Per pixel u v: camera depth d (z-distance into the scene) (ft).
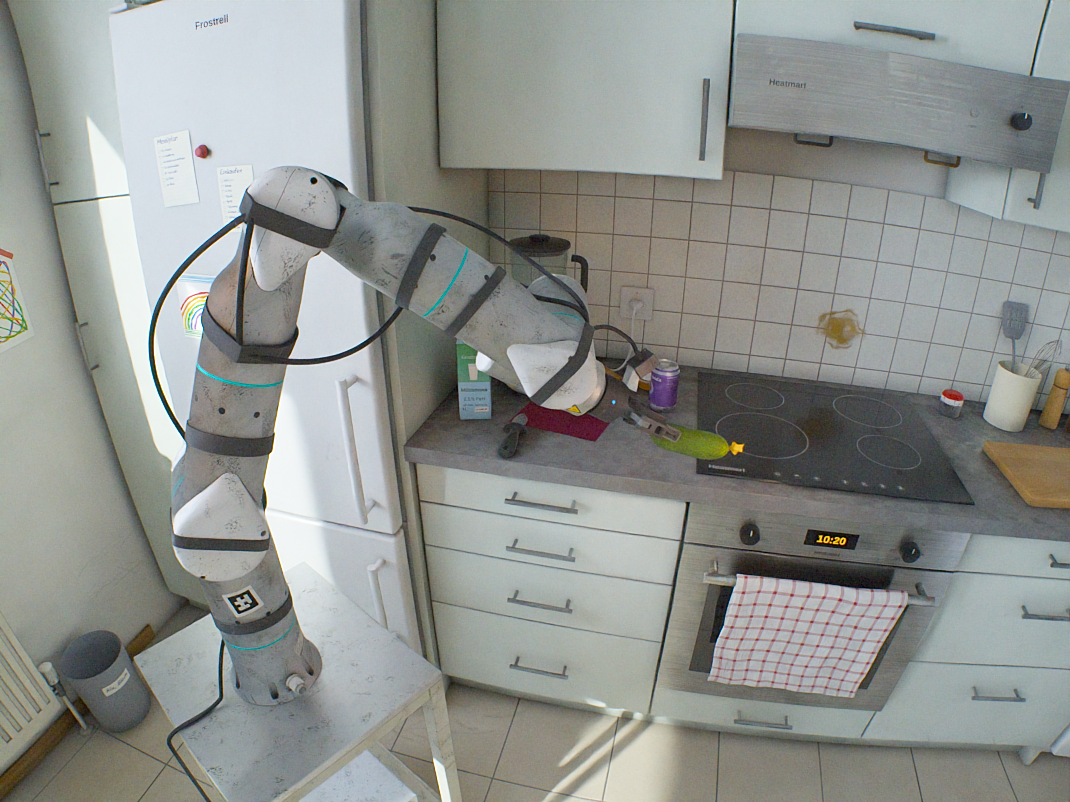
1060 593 3.509
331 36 2.887
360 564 4.614
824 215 4.591
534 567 4.497
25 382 4.241
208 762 2.448
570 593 4.530
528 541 4.396
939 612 3.829
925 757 4.667
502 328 2.407
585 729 5.281
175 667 2.948
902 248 4.525
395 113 3.368
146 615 5.865
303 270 2.019
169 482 5.209
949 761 4.582
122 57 3.181
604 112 3.667
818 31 3.113
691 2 3.228
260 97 3.129
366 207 2.217
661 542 4.118
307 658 2.978
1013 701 3.875
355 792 3.635
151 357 2.128
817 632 3.804
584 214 5.089
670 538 4.088
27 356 4.234
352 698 2.897
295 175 1.794
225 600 2.518
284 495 4.490
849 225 4.570
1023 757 4.445
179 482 2.287
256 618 2.615
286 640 2.794
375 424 3.957
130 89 3.274
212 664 3.004
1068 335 4.375
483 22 3.564
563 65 3.588
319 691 2.919
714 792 4.623
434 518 4.521
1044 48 2.759
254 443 2.125
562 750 5.073
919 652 4.026
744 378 5.184
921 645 3.993
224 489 2.105
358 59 3.017
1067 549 3.356
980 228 4.257
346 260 2.229
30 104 3.814
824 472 3.803
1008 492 3.553
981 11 2.775
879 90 2.822
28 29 3.480
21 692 3.960
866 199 4.441
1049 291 4.279
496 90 3.755
